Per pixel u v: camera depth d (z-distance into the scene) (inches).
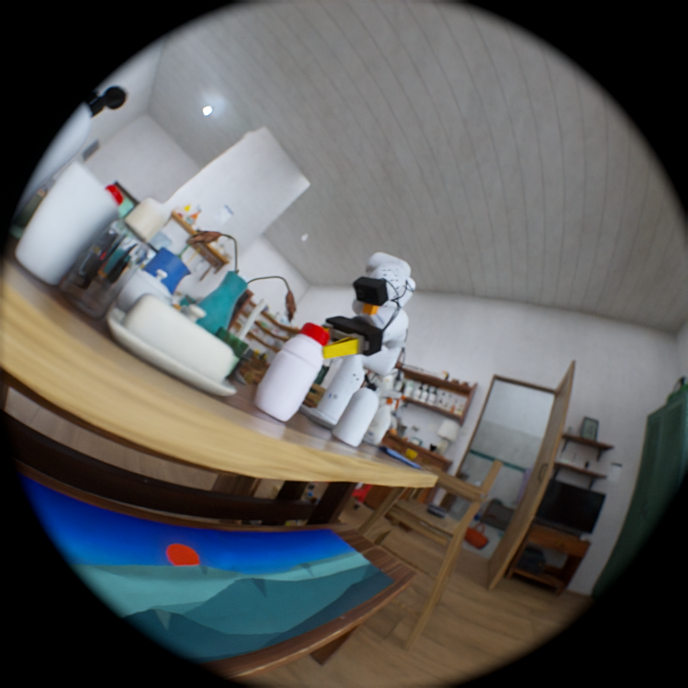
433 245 116.93
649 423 46.66
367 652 15.70
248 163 88.58
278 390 13.50
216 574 9.33
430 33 30.17
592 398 71.75
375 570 18.09
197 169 132.08
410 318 151.01
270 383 13.66
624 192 36.88
